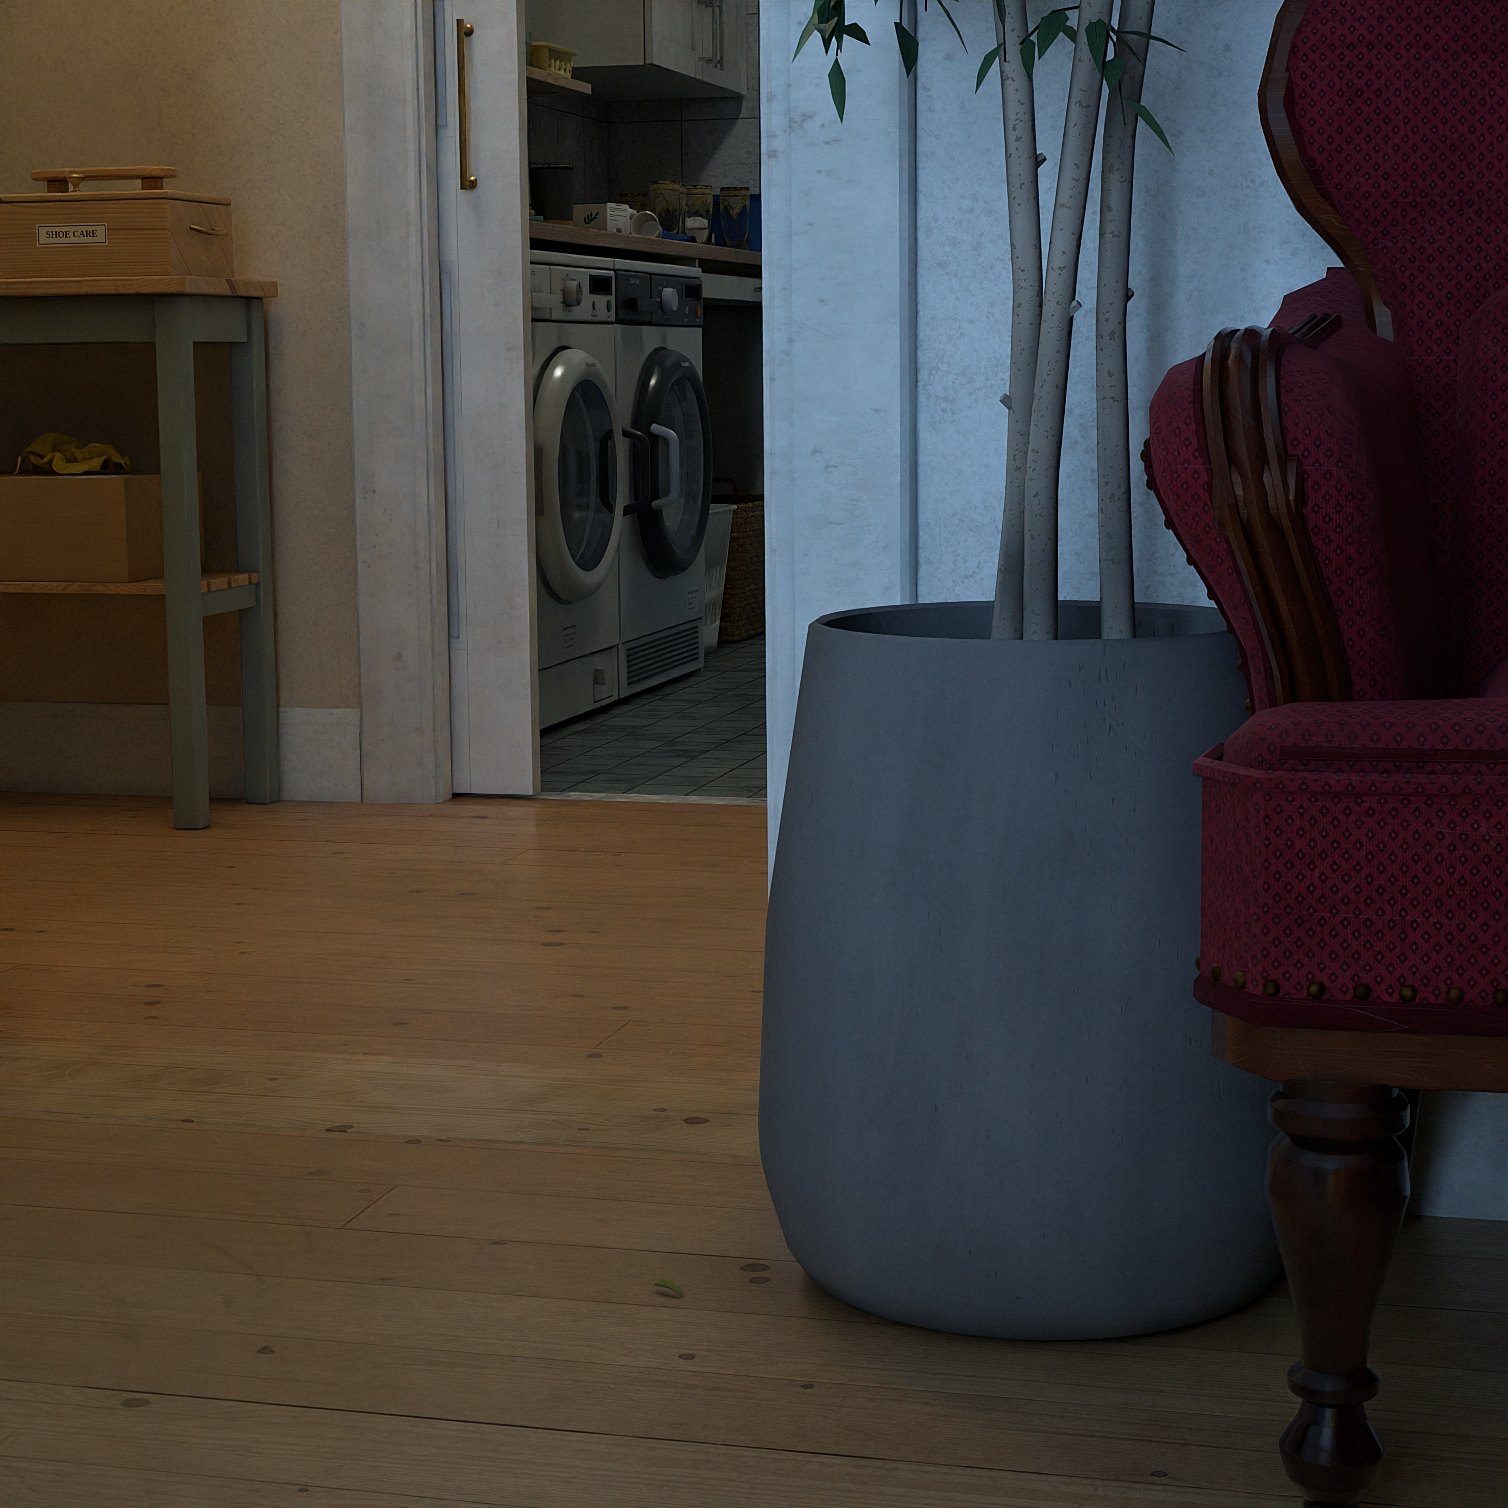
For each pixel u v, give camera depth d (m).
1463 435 1.852
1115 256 1.924
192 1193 2.263
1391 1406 1.778
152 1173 2.321
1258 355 1.599
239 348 4.186
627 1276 2.046
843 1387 1.820
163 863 3.776
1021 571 1.959
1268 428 1.560
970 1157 1.838
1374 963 1.511
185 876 3.677
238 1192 2.265
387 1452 1.719
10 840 3.973
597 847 3.866
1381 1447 1.565
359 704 4.267
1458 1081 1.515
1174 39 2.122
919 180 2.185
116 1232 2.163
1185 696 1.842
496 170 4.175
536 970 3.084
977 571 2.213
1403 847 1.499
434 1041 2.765
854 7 2.157
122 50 4.246
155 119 4.247
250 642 4.244
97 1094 2.568
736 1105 2.507
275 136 4.202
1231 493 1.558
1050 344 1.904
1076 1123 1.826
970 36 2.161
